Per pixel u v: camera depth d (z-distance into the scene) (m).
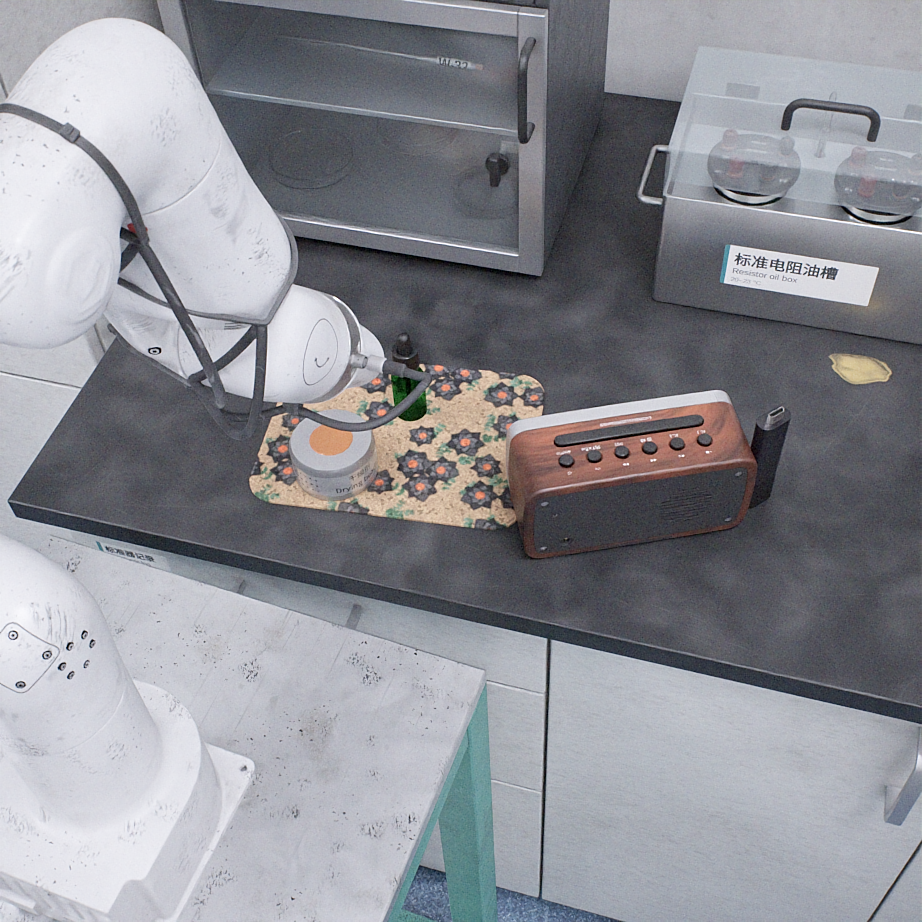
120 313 0.693
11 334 0.508
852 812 1.082
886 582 0.926
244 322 0.656
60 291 0.504
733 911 1.339
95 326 1.160
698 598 0.923
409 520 0.982
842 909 1.251
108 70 0.519
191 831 0.749
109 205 0.525
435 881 1.596
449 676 0.862
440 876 1.600
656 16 1.273
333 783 0.814
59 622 0.590
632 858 1.306
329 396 0.809
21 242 0.488
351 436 0.984
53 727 0.625
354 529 0.979
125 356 1.116
